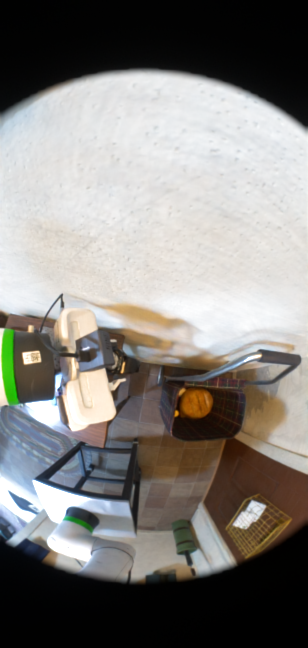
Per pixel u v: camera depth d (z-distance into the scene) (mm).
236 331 295
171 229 110
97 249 146
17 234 114
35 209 88
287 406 428
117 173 65
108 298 258
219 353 525
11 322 420
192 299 214
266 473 319
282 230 69
